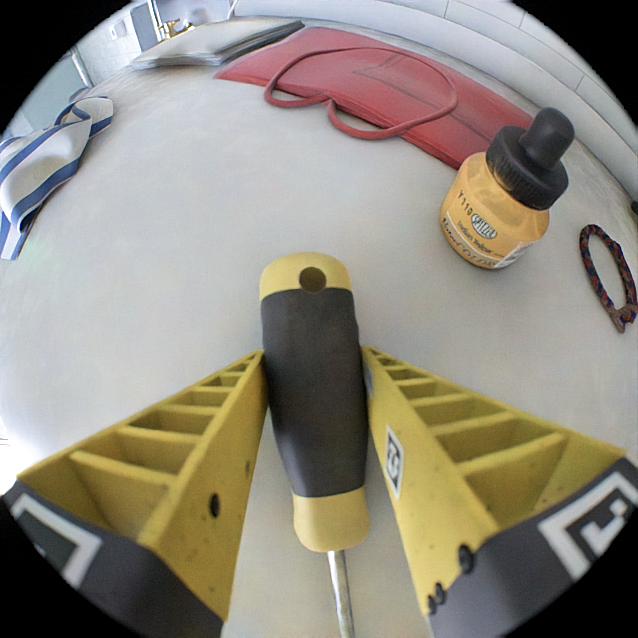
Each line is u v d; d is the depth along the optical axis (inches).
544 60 6.05
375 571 3.38
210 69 7.90
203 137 6.19
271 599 3.12
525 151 2.89
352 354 3.46
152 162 5.94
